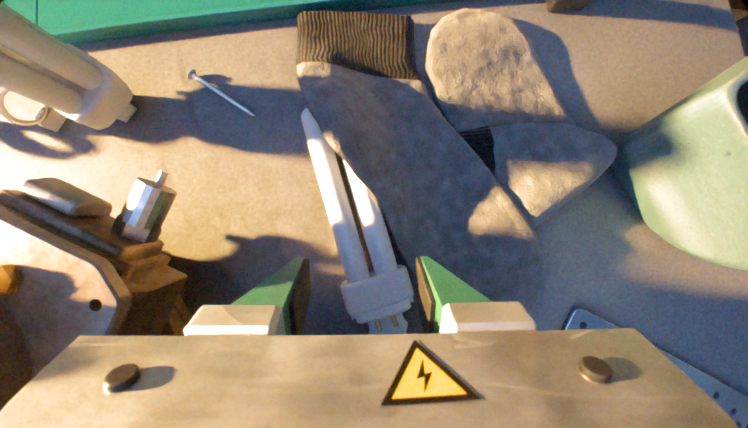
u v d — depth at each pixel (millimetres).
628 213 199
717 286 200
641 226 199
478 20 192
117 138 190
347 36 188
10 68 118
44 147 188
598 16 203
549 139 173
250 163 192
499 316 90
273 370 67
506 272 182
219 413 58
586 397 61
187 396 61
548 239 197
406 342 75
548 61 201
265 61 194
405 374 66
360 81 183
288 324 107
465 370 68
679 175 145
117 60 191
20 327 97
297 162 193
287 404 60
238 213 191
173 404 60
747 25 505
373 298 159
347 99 161
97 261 99
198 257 189
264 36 195
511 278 183
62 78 153
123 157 189
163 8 189
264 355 71
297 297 112
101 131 189
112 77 156
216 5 191
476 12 193
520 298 186
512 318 89
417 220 179
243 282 189
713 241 147
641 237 199
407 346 74
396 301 160
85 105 153
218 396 61
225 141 192
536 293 187
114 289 99
